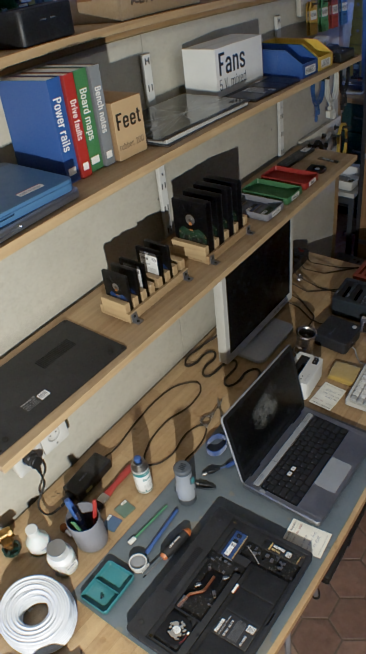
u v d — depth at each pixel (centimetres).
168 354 166.1
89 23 107.9
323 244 247.9
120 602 109.8
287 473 130.8
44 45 89.2
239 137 161.4
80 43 95.4
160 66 123.5
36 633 100.3
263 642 99.6
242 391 158.0
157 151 98.6
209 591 108.4
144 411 155.3
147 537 122.4
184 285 124.7
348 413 146.4
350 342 165.1
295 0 163.5
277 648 98.6
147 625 102.5
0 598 112.5
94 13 105.6
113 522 126.7
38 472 123.4
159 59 122.4
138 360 153.9
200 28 130.5
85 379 102.1
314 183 163.4
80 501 132.3
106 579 114.4
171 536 122.0
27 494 131.6
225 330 152.9
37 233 78.5
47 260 114.5
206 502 128.6
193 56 122.4
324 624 172.3
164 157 96.9
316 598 179.4
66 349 110.0
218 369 166.1
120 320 116.5
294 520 121.5
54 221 80.5
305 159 180.3
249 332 166.6
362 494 125.1
